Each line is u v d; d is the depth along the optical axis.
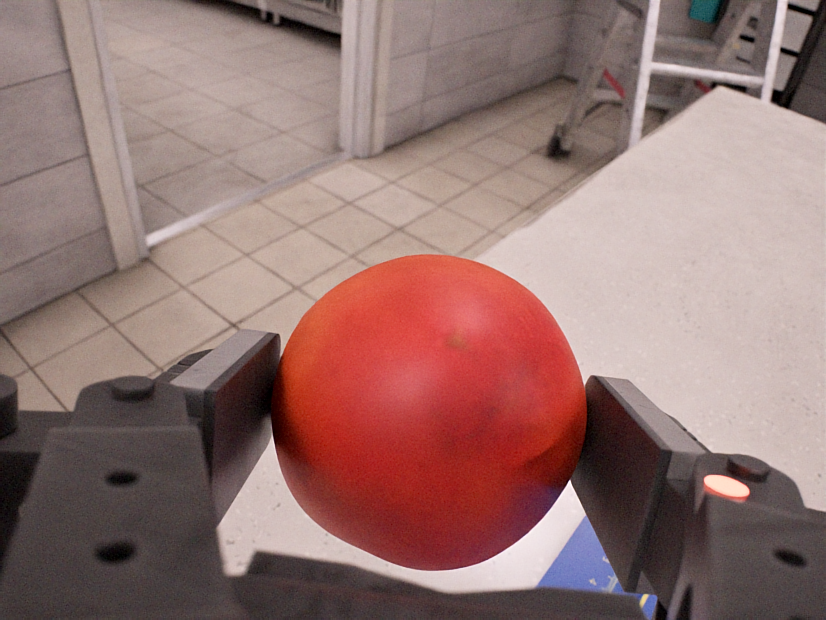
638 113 1.654
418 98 2.237
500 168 2.188
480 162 2.211
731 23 1.805
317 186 1.968
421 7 1.999
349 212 1.861
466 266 0.101
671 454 0.077
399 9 1.920
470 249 1.764
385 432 0.084
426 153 2.227
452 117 2.483
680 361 0.276
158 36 3.088
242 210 1.818
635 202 0.392
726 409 0.254
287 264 1.630
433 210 1.915
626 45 2.821
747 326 0.301
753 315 0.308
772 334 0.297
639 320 0.296
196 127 2.242
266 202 1.865
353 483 0.087
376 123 2.095
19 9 1.065
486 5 2.287
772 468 0.071
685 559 0.055
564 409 0.092
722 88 0.615
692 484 0.068
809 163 0.482
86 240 1.433
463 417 0.084
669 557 0.072
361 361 0.088
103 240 1.472
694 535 0.053
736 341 0.290
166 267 1.573
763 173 0.453
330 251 1.693
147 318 1.417
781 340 0.294
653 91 2.843
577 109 2.118
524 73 2.788
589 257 0.335
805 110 2.447
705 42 1.897
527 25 2.601
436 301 0.092
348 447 0.086
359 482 0.086
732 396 0.261
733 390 0.264
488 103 2.659
